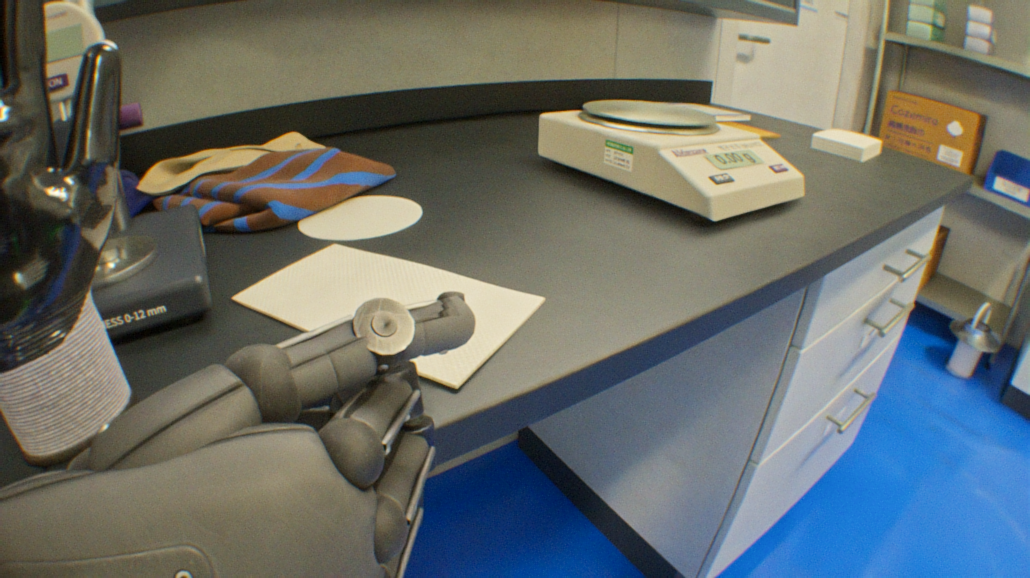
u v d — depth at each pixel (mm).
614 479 1006
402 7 794
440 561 1035
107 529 62
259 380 93
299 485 81
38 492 61
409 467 119
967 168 1557
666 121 503
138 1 421
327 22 738
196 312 284
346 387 108
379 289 329
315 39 740
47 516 58
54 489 62
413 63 850
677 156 462
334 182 470
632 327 297
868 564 956
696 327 314
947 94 1753
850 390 873
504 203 488
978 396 1446
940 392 1487
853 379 850
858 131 1972
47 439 173
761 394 655
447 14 842
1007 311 1680
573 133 553
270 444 83
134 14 526
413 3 801
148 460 73
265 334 284
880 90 1979
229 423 84
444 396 241
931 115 1602
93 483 66
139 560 62
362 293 324
